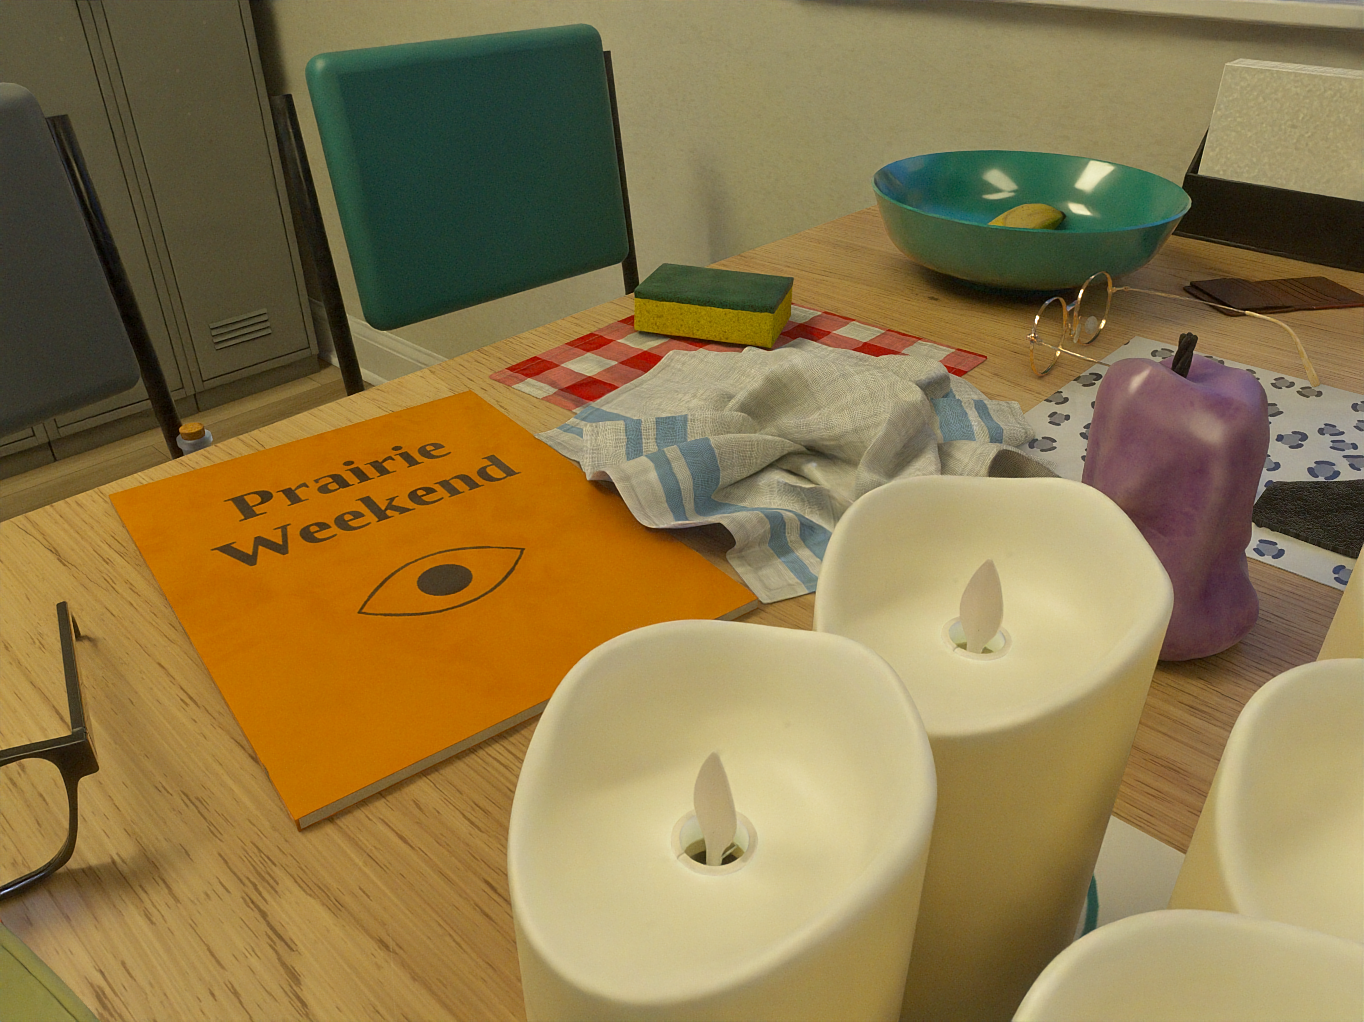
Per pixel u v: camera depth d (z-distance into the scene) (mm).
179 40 2000
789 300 752
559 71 1270
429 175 1188
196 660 440
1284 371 689
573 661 430
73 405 1028
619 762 217
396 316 1203
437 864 350
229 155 2145
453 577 481
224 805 372
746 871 197
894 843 171
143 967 317
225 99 2100
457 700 410
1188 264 874
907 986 269
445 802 373
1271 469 575
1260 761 200
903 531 273
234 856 353
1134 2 1035
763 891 193
